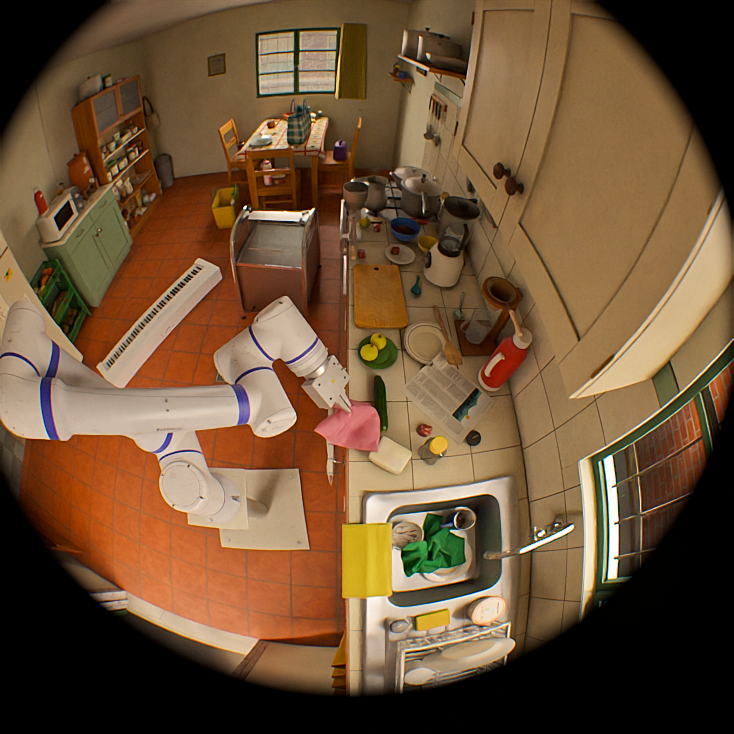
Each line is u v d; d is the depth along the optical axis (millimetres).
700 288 170
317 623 943
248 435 1722
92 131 1706
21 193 1143
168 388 492
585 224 335
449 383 1034
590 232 326
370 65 2819
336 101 3202
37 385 271
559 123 346
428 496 779
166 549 1118
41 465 1133
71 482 1177
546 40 278
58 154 1511
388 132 3529
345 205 1436
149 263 2642
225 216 2883
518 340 834
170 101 2893
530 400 874
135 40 1845
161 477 652
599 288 313
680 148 119
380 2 2111
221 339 2153
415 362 1087
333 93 3156
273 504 1448
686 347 278
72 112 1441
